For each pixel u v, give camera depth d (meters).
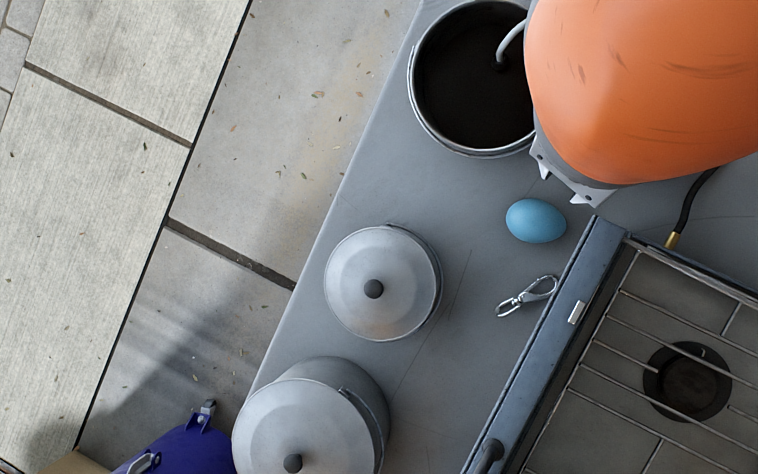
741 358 0.772
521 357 0.516
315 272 0.942
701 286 0.776
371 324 0.828
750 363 0.771
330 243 0.934
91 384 1.904
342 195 0.924
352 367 0.920
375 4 1.632
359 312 0.828
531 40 0.321
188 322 1.818
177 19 1.754
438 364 0.912
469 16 0.796
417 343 0.917
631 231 0.842
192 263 1.801
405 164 0.900
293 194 1.720
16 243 1.924
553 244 0.865
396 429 0.933
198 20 1.741
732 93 0.251
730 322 0.748
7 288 1.944
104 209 1.849
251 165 1.740
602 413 0.813
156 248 1.822
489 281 0.887
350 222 0.925
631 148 0.284
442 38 0.825
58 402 1.935
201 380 1.823
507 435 0.520
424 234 0.902
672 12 0.251
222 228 1.773
